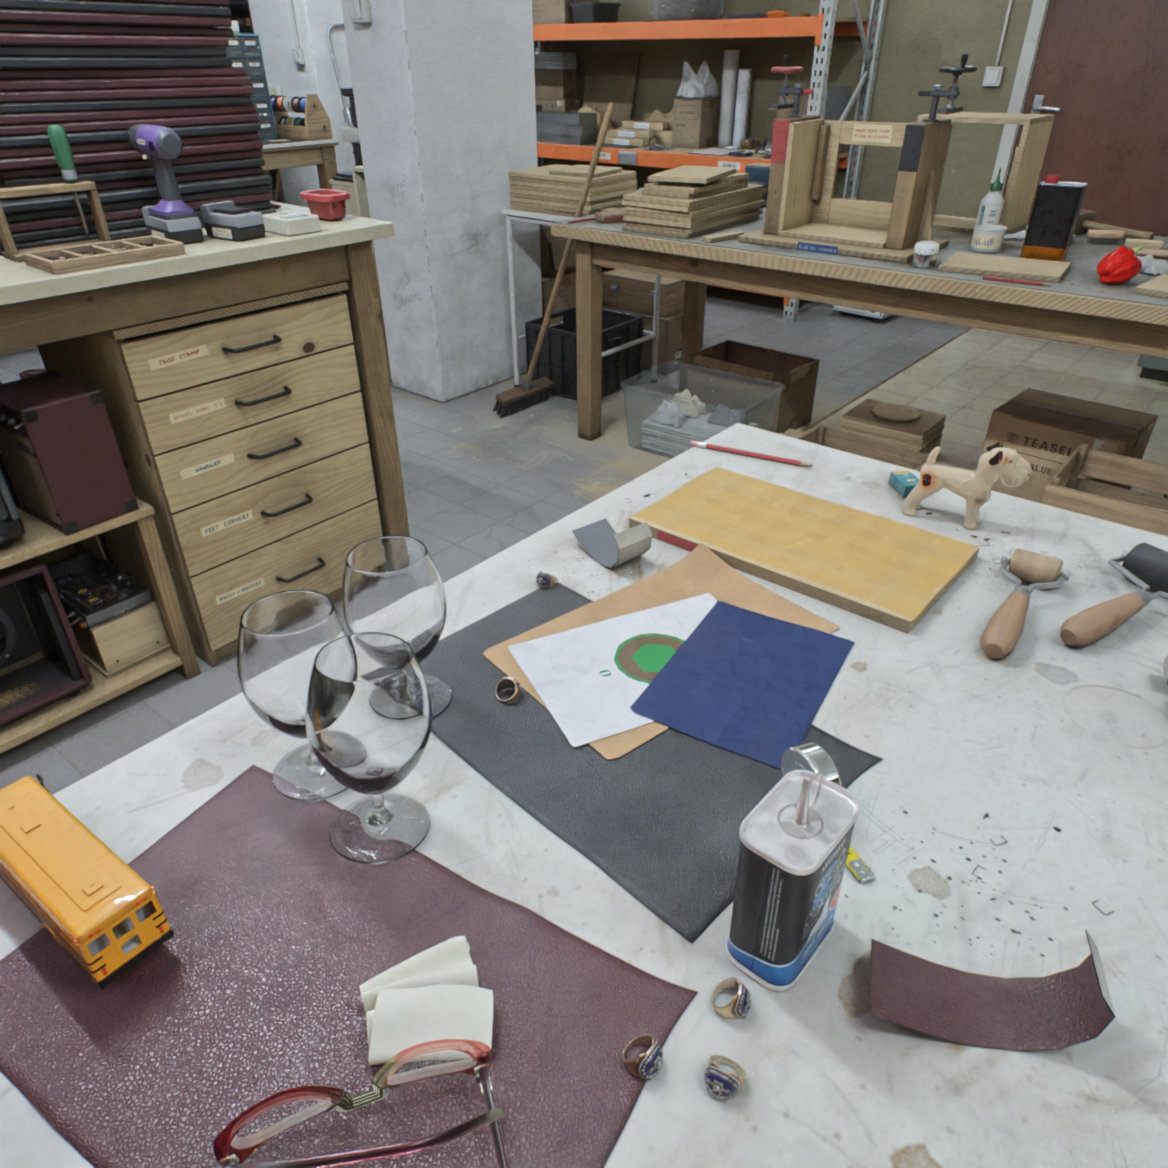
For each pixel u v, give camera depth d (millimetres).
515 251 3818
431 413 3689
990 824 630
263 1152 447
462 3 3209
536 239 3892
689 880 587
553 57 5645
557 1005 512
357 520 2350
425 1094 470
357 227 2007
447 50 3225
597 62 5669
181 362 1839
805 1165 441
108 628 1993
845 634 833
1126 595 836
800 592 895
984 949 544
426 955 529
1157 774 673
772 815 500
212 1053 491
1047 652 807
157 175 1770
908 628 830
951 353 4342
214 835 624
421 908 570
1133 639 824
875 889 582
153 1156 446
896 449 2969
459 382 3822
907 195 2398
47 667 2015
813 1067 482
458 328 3713
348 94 3955
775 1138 451
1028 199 2739
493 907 569
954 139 4554
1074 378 3997
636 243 2827
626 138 5313
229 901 577
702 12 4715
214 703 2058
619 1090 471
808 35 4219
